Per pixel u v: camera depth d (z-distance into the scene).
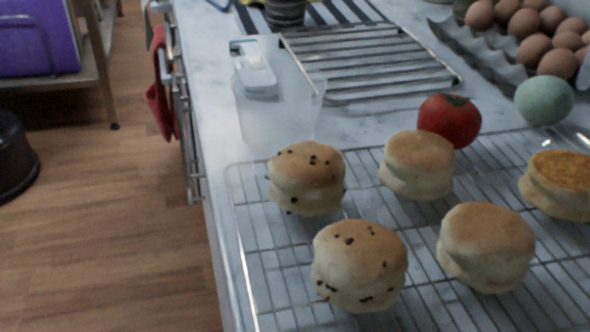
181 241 1.710
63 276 1.579
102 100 2.460
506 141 0.594
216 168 0.540
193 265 1.625
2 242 1.690
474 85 0.706
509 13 0.814
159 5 1.374
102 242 1.699
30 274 1.583
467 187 0.523
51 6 1.949
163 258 1.647
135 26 3.220
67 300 1.506
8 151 1.805
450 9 0.950
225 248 0.447
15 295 1.518
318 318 0.390
